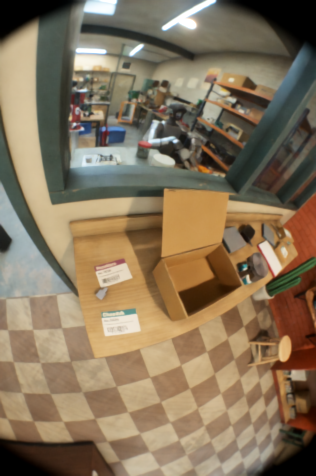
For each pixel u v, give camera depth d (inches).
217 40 25.37
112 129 102.66
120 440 17.37
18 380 19.65
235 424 23.68
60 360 30.66
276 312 58.60
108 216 18.15
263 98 31.09
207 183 19.80
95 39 39.63
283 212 39.03
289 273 45.15
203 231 16.96
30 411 14.31
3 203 51.49
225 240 24.51
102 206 16.33
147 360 39.11
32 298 38.15
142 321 15.19
